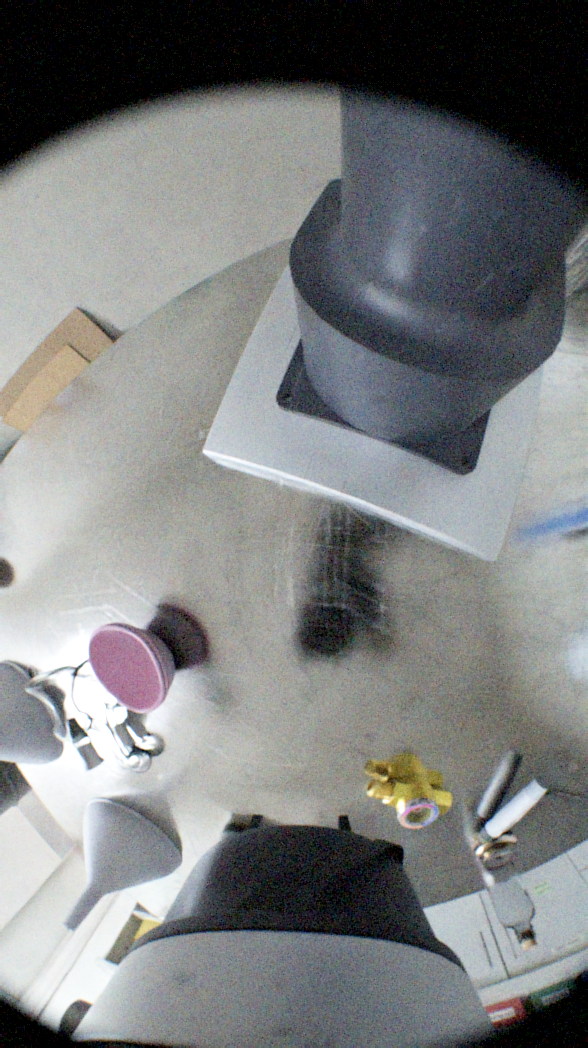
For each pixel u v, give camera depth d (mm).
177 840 246
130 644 202
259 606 190
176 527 192
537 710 167
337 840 65
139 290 704
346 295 75
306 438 157
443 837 194
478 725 176
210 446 166
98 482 199
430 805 157
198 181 390
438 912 639
